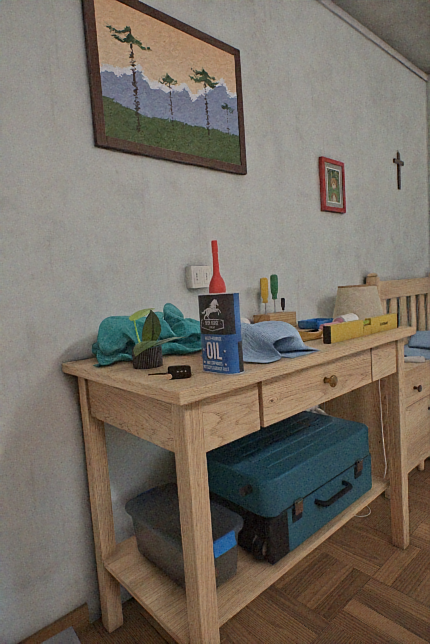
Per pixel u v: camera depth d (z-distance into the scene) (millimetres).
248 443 1293
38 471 1068
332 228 1991
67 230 1108
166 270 1331
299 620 1135
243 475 1088
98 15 1141
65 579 1122
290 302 1777
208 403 789
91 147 1150
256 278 1626
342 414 1833
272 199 1683
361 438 1337
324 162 1897
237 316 796
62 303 1103
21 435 1038
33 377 1055
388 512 1626
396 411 1363
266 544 1051
